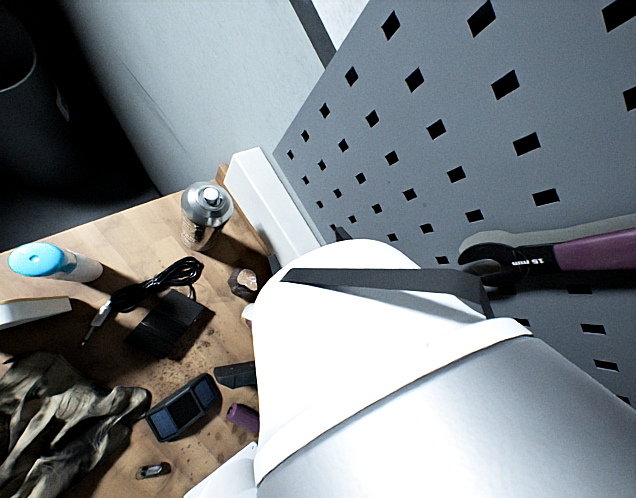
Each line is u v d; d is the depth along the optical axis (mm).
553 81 104
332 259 69
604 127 101
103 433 285
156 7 303
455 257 187
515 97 115
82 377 290
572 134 109
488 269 173
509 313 181
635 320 130
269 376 54
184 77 352
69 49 762
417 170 169
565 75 101
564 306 152
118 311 325
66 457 262
